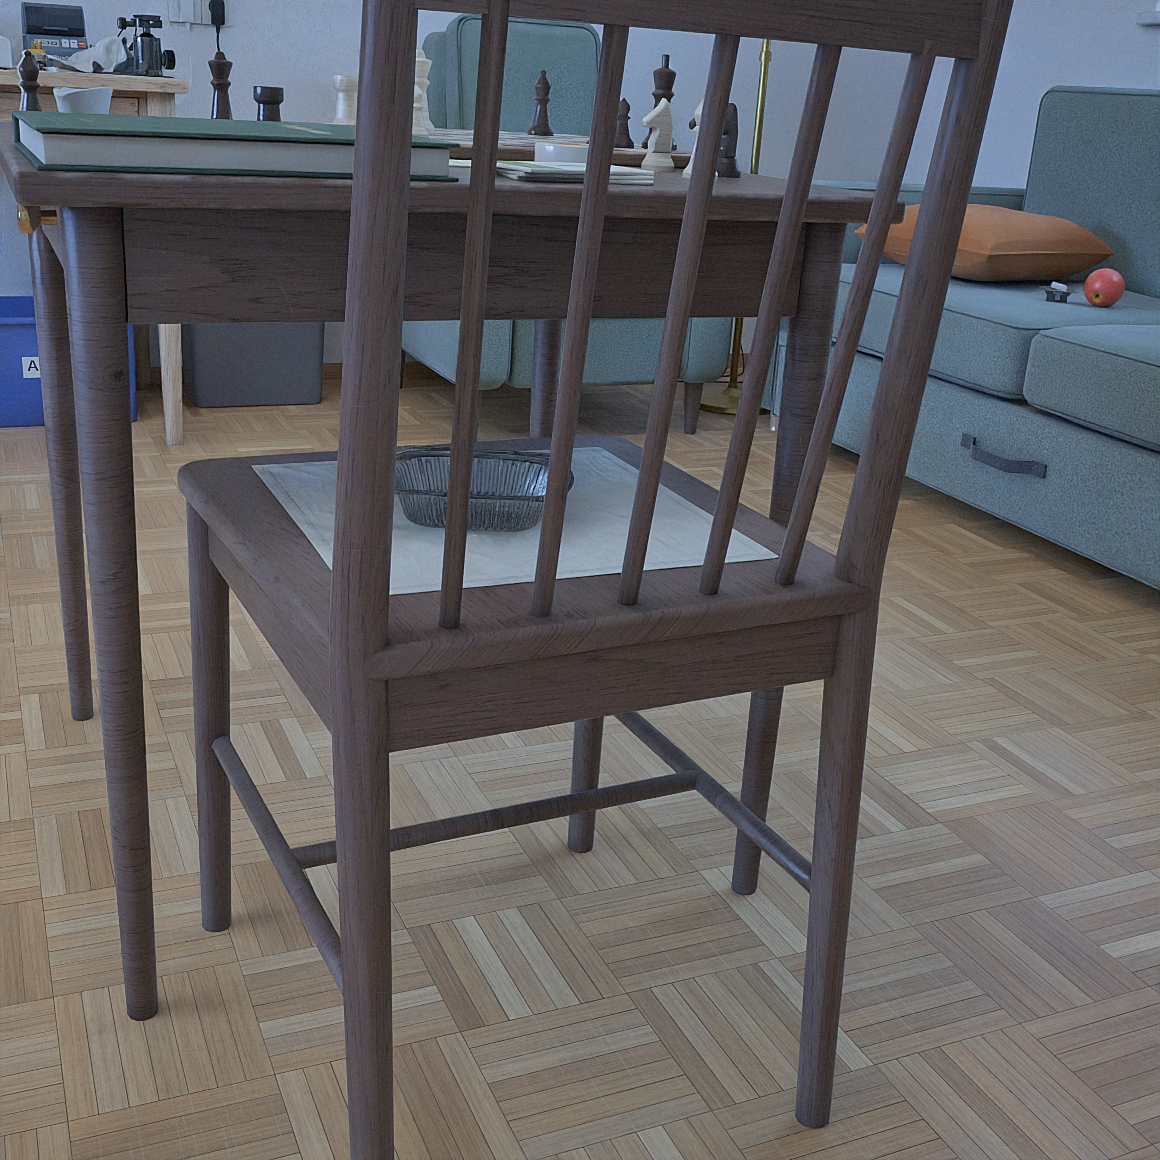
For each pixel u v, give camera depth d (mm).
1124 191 3008
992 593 2300
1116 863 1486
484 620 838
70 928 1259
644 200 1034
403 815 1491
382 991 850
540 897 1357
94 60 2683
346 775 804
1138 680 1980
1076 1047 1186
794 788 1605
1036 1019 1220
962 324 2563
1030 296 2744
